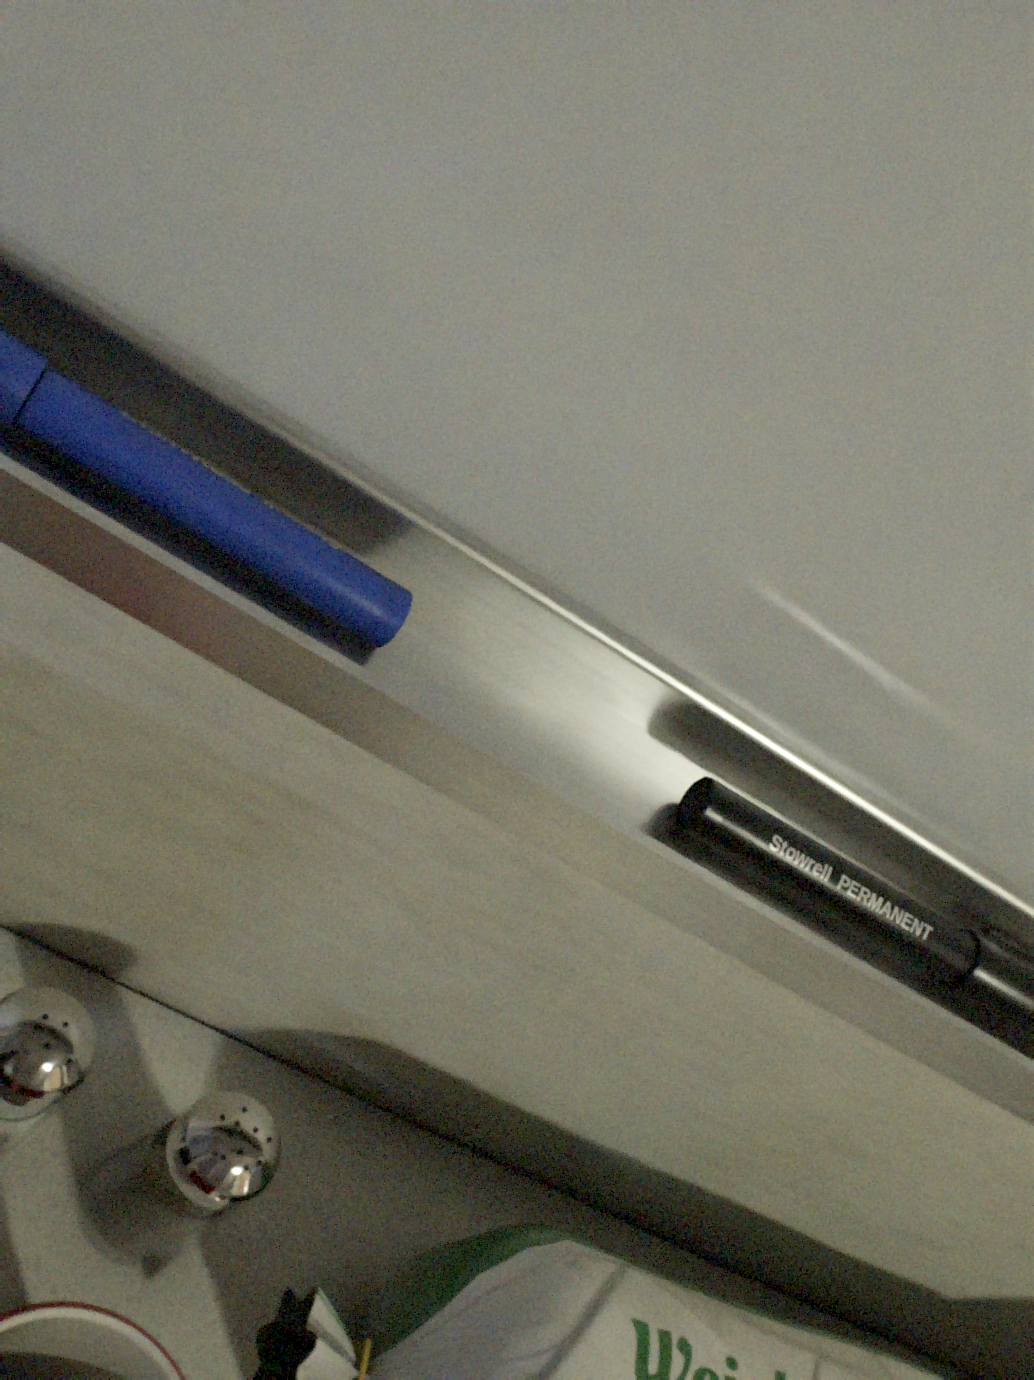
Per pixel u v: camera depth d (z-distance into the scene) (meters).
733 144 0.238
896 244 0.246
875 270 0.250
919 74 0.224
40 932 0.505
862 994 0.328
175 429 0.298
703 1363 0.432
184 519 0.282
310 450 0.297
